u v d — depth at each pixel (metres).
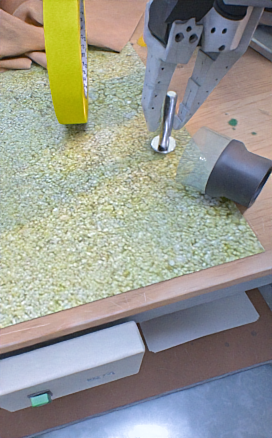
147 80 0.257
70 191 0.299
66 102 0.277
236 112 0.331
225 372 0.810
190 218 0.274
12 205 0.297
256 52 0.375
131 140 0.323
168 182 0.294
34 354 0.252
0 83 0.387
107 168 0.308
